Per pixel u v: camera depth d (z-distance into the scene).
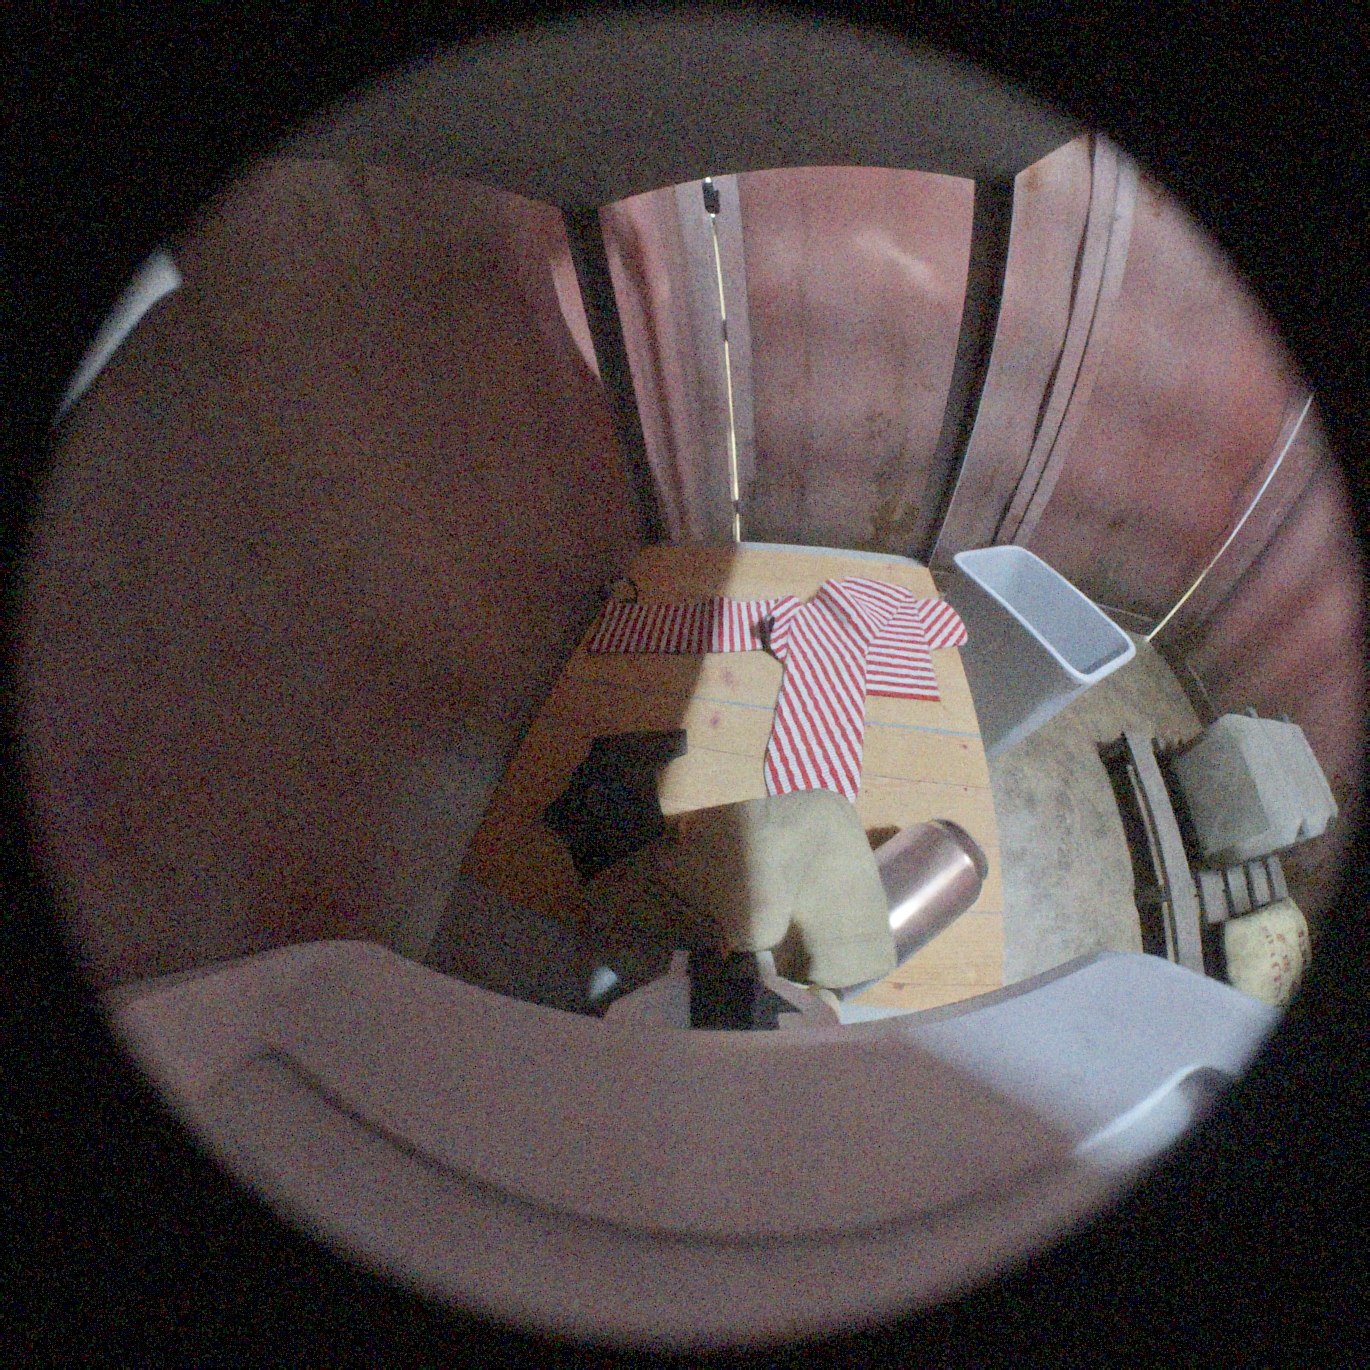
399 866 0.234
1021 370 0.547
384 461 0.178
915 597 0.371
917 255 0.433
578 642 0.519
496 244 0.165
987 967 0.141
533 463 0.334
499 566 0.343
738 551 0.474
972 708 0.267
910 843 0.165
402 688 0.236
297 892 0.135
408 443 0.200
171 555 0.069
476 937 0.199
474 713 0.310
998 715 0.592
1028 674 0.493
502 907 0.215
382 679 0.218
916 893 0.139
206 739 0.098
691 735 0.295
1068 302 0.333
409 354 0.172
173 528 0.066
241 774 0.119
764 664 0.335
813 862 0.152
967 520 0.982
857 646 0.322
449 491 0.258
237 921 0.087
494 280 0.186
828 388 0.819
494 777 0.359
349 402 0.136
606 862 0.232
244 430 0.081
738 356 0.792
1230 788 0.263
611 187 0.140
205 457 0.068
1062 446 0.626
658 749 0.280
